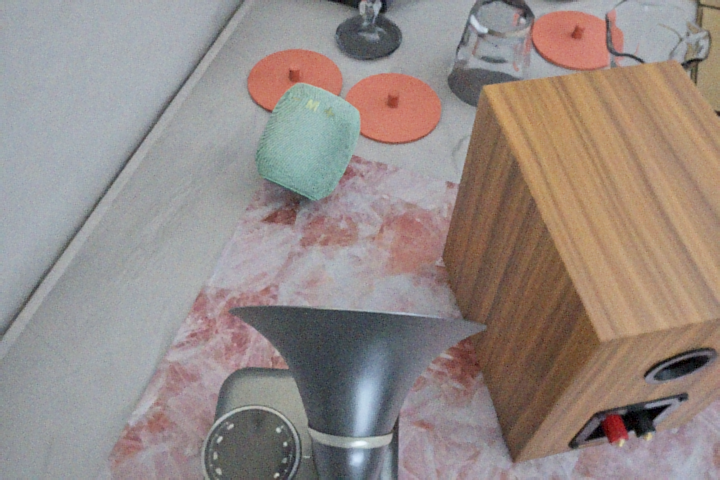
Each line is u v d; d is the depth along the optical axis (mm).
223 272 585
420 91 716
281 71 729
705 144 409
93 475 489
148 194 635
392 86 720
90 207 638
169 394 521
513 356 459
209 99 708
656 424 483
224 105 704
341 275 586
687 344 364
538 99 428
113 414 515
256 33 769
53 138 557
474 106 711
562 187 388
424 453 500
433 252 601
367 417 297
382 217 622
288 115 572
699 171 397
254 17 785
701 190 389
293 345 295
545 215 376
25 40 494
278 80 721
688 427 516
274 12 791
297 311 273
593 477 493
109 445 502
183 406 516
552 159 400
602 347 340
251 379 453
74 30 543
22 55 496
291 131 569
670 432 513
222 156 664
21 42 491
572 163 398
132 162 657
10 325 573
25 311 563
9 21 474
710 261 361
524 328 431
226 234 611
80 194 616
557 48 760
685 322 340
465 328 293
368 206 629
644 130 415
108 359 540
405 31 777
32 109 522
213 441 428
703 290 351
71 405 518
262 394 447
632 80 440
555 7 808
